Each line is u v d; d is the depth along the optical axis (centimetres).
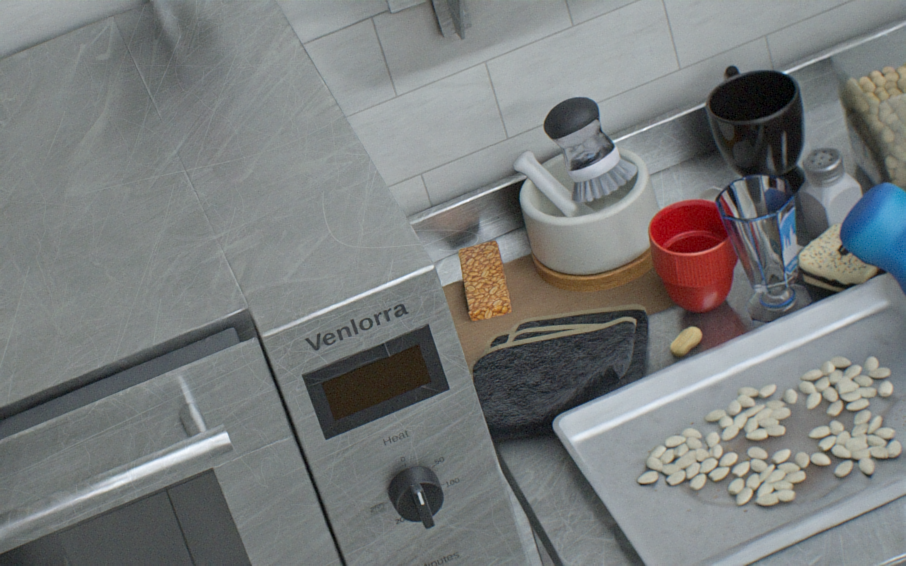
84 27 258.6
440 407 215.8
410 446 217.0
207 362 208.0
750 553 232.1
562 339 264.2
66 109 246.4
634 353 260.7
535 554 300.8
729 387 253.2
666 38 280.4
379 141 277.8
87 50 254.6
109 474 204.6
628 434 251.9
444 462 218.7
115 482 204.2
